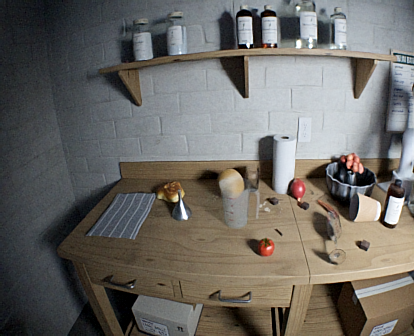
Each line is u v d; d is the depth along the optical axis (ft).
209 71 3.657
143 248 2.645
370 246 2.222
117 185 4.225
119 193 3.895
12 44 3.041
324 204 3.027
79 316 4.693
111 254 2.551
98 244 2.714
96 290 3.000
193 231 2.894
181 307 3.640
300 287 2.288
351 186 2.831
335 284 4.385
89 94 4.116
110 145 4.393
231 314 4.171
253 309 4.217
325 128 3.625
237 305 2.533
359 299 3.060
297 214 2.992
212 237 2.763
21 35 3.211
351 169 3.487
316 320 3.741
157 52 3.691
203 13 3.366
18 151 3.386
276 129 3.779
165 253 2.557
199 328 3.942
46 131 4.130
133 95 3.696
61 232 4.496
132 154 4.375
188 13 3.398
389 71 3.085
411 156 2.710
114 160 4.485
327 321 3.675
